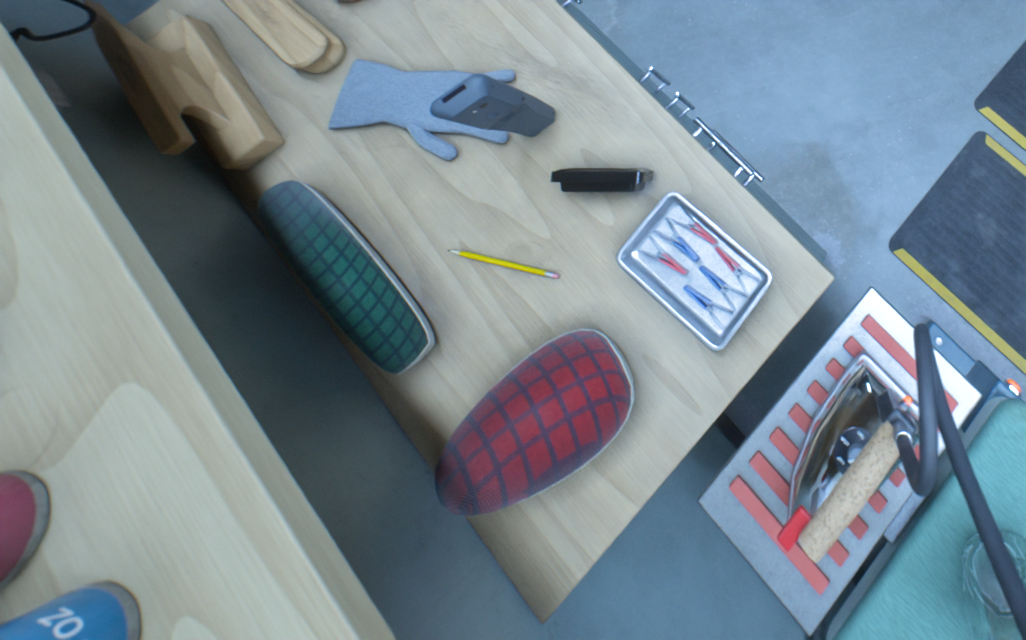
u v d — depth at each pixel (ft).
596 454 2.121
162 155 2.464
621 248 2.414
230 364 1.975
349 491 1.941
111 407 1.121
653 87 4.689
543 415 2.040
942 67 5.809
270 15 2.729
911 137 5.565
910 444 1.680
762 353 2.374
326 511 1.836
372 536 1.883
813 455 2.080
